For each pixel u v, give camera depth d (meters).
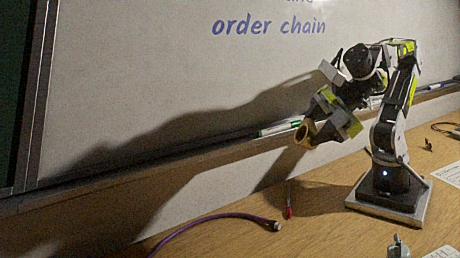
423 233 0.558
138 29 0.588
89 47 0.534
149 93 0.589
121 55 0.565
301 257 0.501
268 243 0.536
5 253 0.452
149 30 0.600
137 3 0.591
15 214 0.417
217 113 0.675
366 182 0.696
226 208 0.647
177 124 0.618
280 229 0.574
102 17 0.551
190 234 0.564
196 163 0.647
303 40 0.865
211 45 0.682
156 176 0.594
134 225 0.562
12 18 0.473
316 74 0.885
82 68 0.524
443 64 1.428
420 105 1.277
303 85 0.848
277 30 0.808
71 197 0.457
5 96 0.459
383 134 0.667
